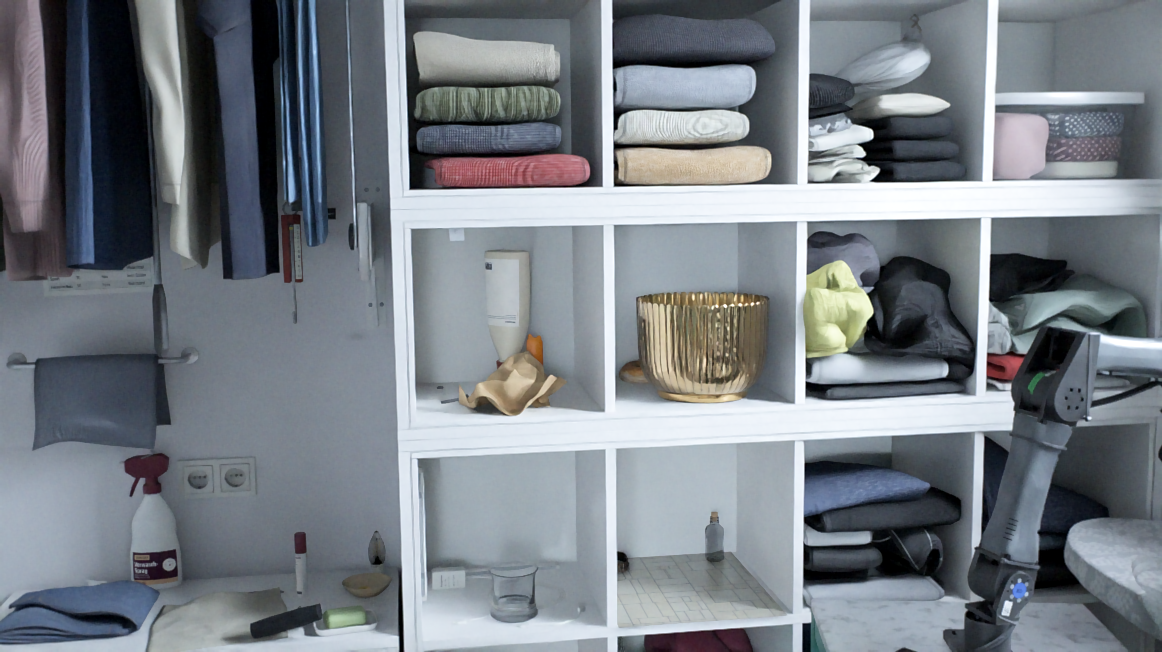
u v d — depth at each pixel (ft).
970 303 7.081
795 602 7.030
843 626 5.645
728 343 6.773
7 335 7.350
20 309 7.343
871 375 6.956
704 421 6.778
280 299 7.579
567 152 7.692
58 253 6.118
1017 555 5.074
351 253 7.613
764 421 6.834
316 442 7.727
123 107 6.799
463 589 7.530
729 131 6.641
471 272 7.691
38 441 7.044
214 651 6.504
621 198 6.545
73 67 5.773
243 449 7.659
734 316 6.761
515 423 6.622
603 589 6.962
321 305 7.624
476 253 7.681
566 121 7.667
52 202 6.041
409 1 6.747
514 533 7.951
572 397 7.177
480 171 6.452
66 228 5.851
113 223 6.188
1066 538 7.372
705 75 6.608
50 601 6.783
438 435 6.550
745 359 6.839
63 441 7.095
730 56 6.595
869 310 6.795
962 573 7.295
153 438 7.220
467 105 6.412
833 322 6.778
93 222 6.103
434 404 7.012
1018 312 7.430
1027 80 8.119
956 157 7.201
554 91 6.529
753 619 7.000
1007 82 8.099
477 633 6.804
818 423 6.887
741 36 6.563
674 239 7.873
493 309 7.493
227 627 6.811
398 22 6.246
